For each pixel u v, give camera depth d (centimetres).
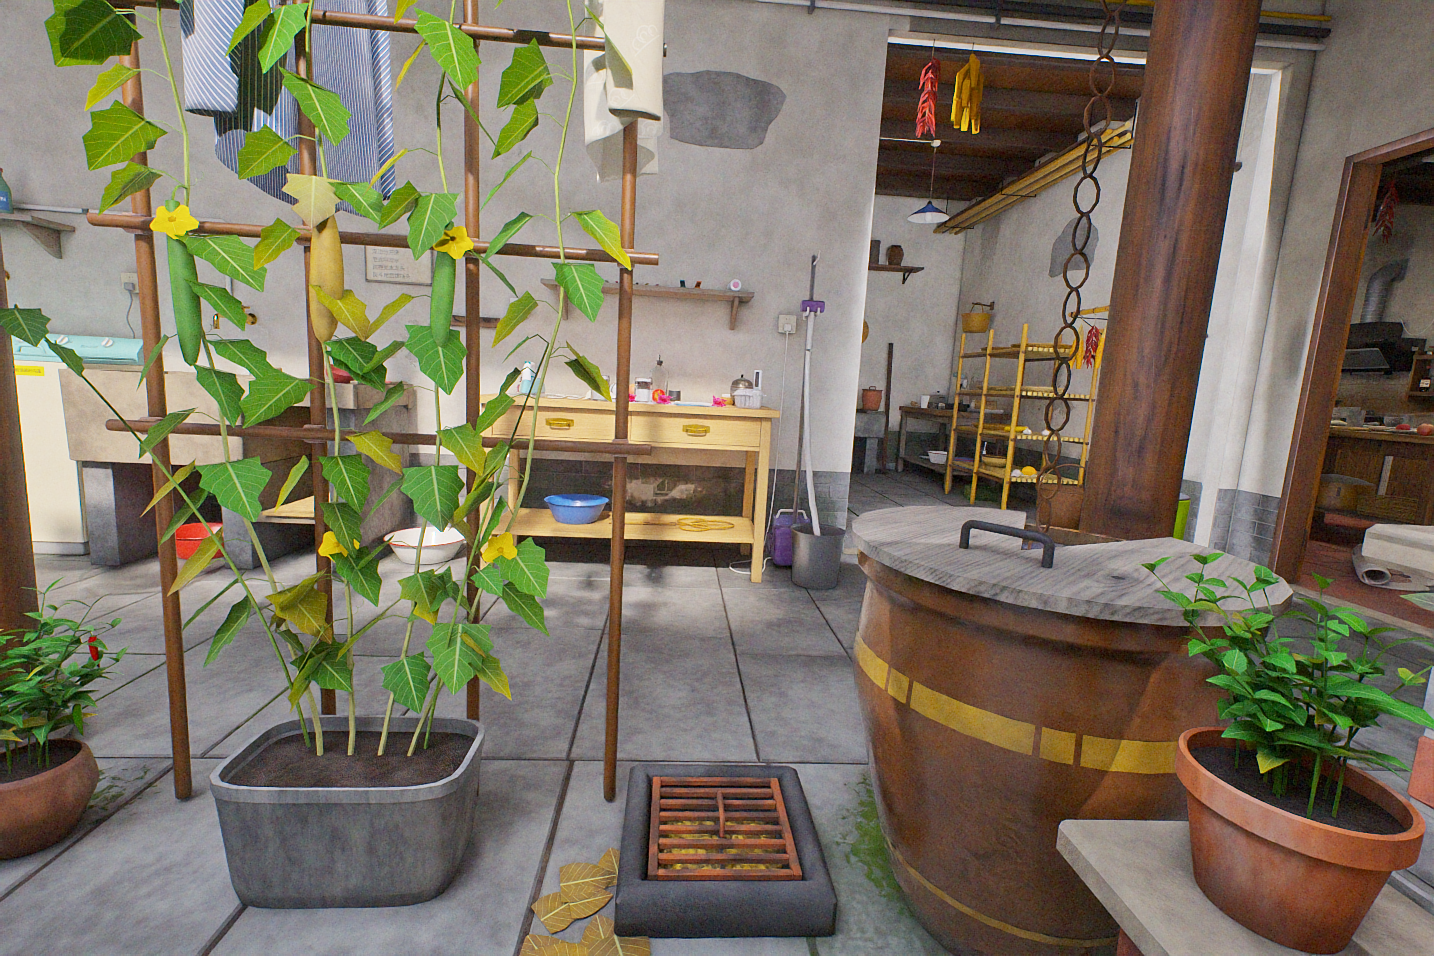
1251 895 51.5
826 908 101.7
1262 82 347.9
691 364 322.6
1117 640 75.9
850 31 304.4
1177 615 73.3
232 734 149.4
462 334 313.4
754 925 101.3
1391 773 160.0
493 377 317.4
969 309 678.5
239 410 106.8
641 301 316.5
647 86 104.3
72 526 269.8
